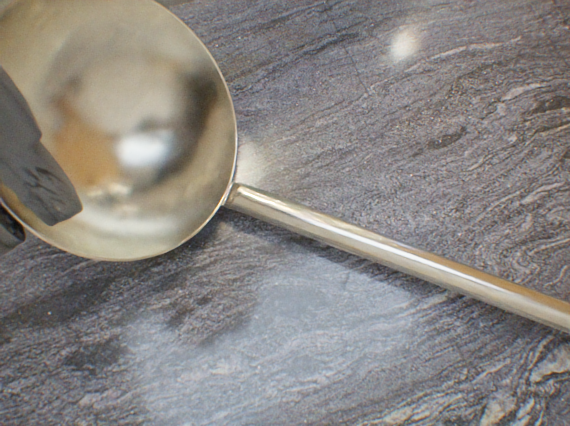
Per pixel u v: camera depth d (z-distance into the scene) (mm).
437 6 210
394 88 194
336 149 181
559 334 169
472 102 196
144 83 161
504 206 183
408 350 161
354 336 160
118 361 149
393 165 182
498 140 192
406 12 207
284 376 153
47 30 128
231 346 154
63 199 109
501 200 183
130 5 136
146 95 164
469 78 200
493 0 216
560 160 193
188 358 151
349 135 184
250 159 176
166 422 145
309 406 151
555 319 147
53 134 146
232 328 156
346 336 160
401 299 166
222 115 164
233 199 155
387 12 206
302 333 158
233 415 148
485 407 158
